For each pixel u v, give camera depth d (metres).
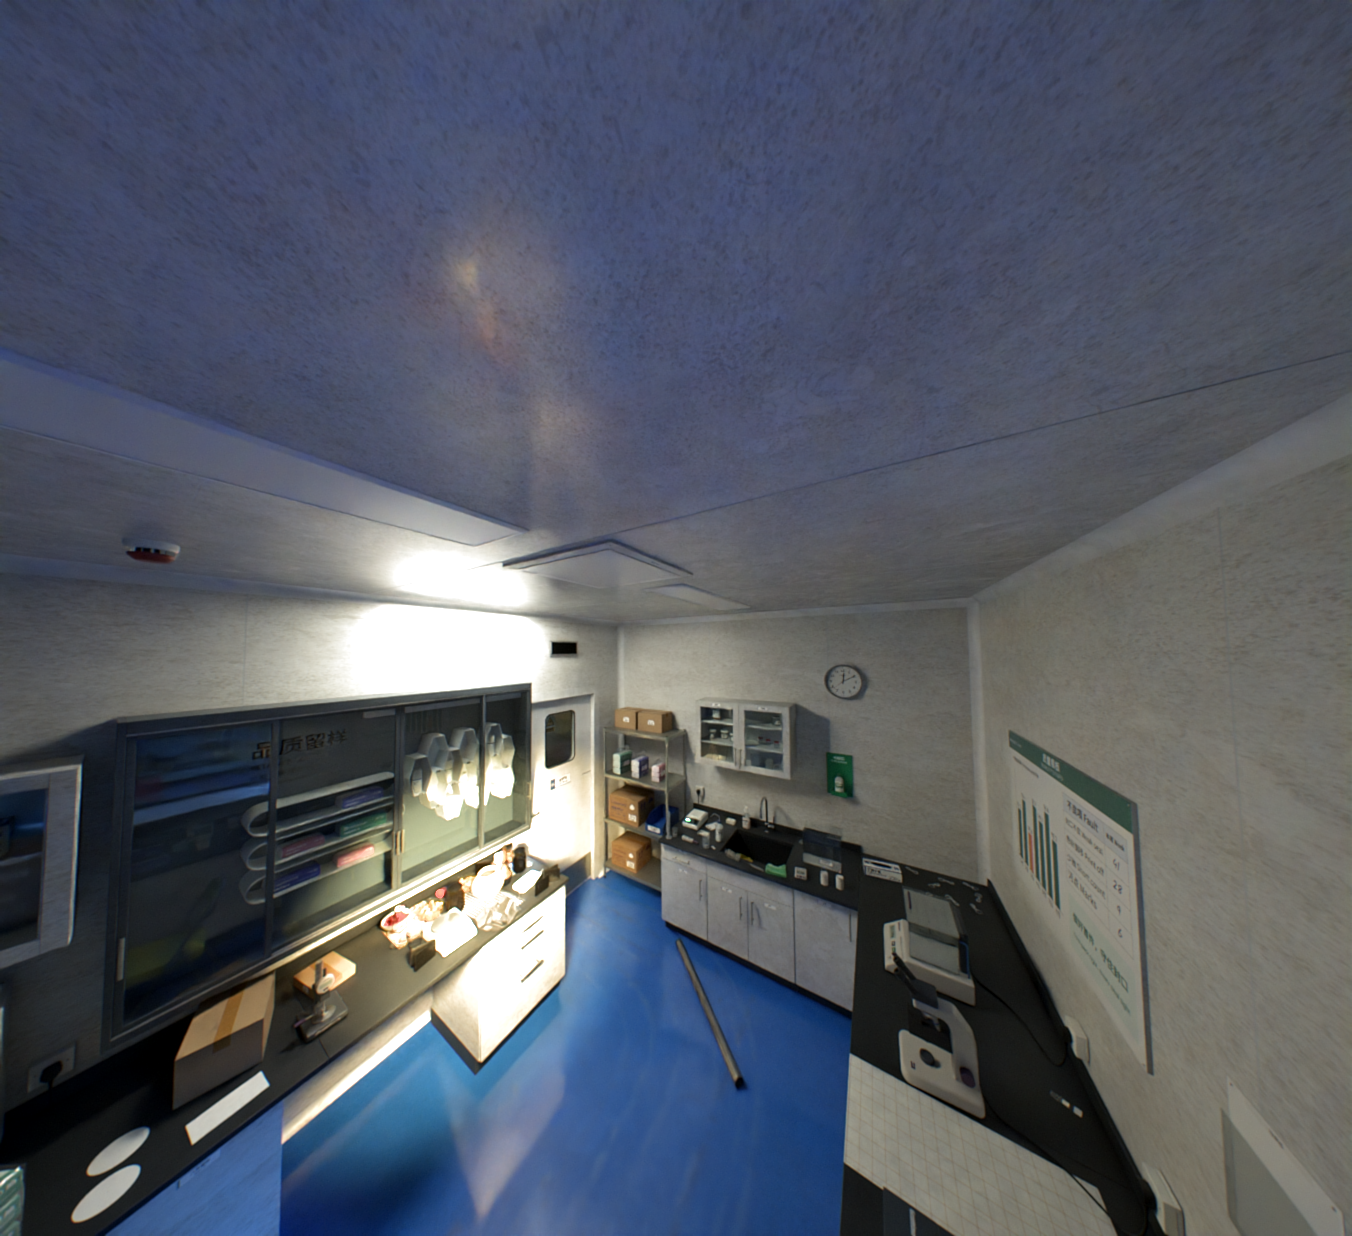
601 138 0.245
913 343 0.412
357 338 0.399
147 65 0.213
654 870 3.677
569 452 0.631
